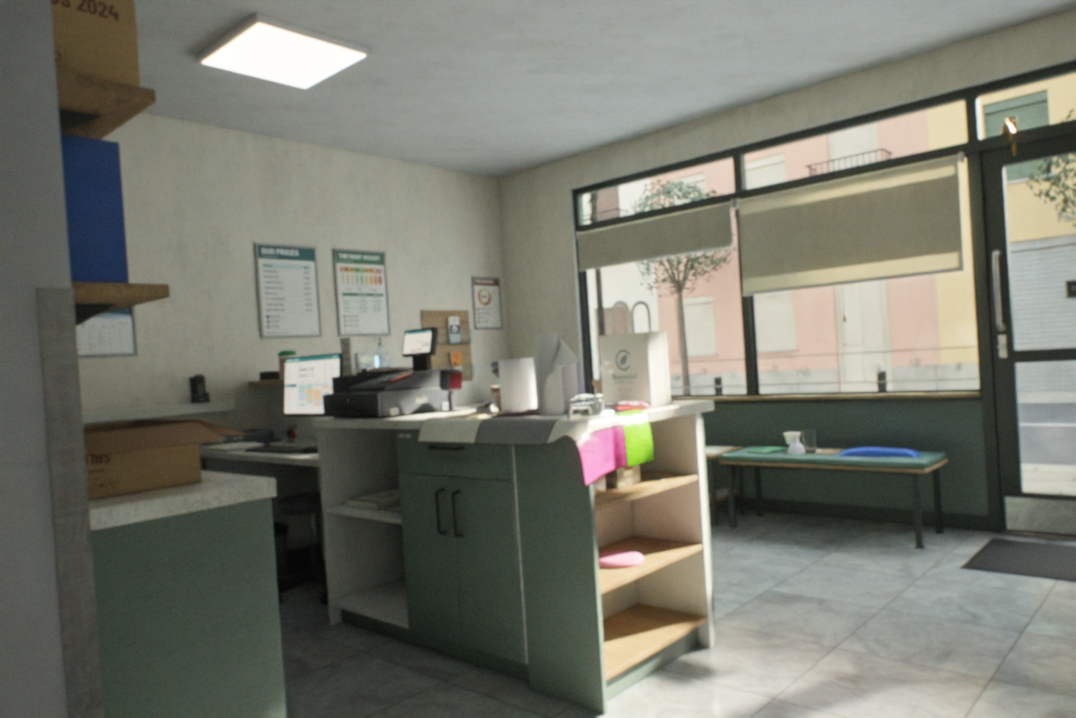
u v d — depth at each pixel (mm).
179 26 3422
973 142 4212
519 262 6508
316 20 3451
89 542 1023
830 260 4698
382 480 3639
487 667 2813
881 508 4644
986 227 4199
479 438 2620
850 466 4238
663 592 2999
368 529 3571
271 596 1626
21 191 983
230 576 1562
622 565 2611
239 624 1572
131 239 4402
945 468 4404
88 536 1022
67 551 1003
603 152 5859
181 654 1485
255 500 1608
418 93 4452
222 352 4769
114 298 1463
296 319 5146
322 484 3402
